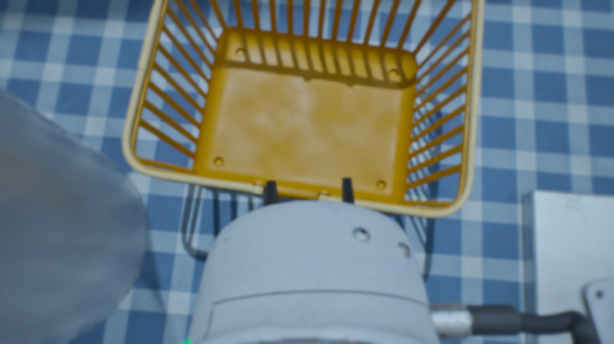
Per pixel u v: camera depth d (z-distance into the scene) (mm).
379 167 263
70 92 275
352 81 275
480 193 263
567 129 272
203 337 99
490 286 252
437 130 272
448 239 257
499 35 286
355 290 102
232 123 268
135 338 244
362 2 291
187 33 227
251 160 263
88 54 281
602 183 265
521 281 252
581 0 292
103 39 283
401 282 110
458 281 252
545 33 287
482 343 245
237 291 106
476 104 187
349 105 271
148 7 289
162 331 245
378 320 96
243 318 98
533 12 290
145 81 193
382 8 290
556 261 242
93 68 279
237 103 271
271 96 272
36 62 280
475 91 188
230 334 84
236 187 179
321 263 107
